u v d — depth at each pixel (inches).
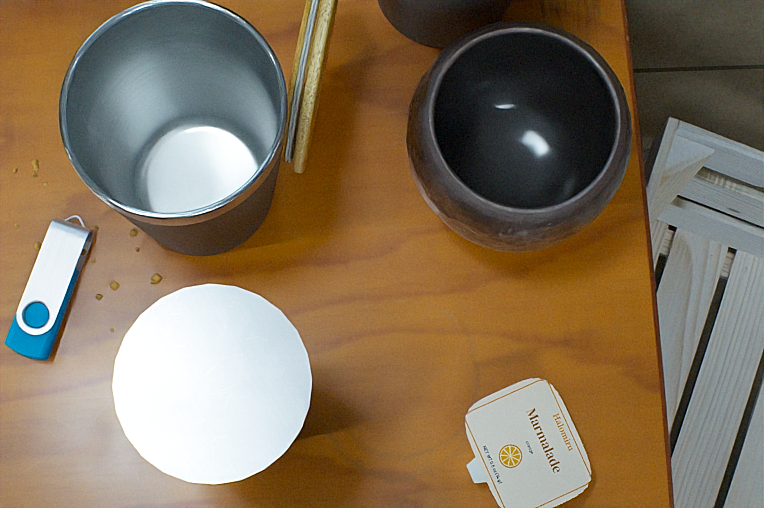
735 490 52.56
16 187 24.85
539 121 24.27
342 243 24.75
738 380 53.41
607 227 24.89
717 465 52.74
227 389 19.14
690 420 53.07
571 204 21.48
